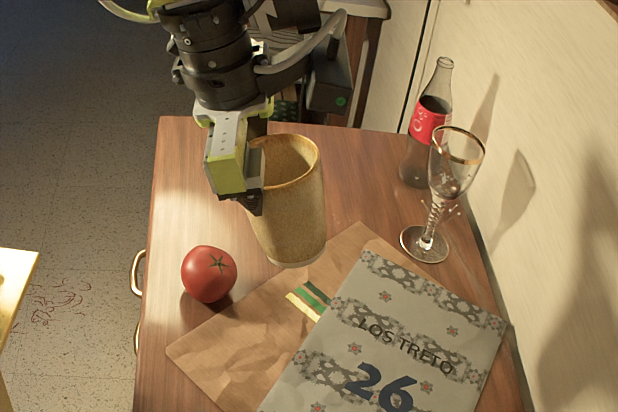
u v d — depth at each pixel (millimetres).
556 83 652
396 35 1273
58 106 2288
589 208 604
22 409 1533
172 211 895
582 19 568
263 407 708
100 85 2377
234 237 868
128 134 2184
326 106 471
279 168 641
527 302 757
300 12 452
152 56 2519
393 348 761
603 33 530
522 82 741
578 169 622
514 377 740
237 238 867
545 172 702
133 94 2339
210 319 781
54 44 2587
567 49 614
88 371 1605
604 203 572
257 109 522
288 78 510
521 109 753
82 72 2437
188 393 722
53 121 2230
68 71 2443
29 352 1634
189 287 770
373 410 708
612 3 441
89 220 1923
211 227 878
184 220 885
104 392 1570
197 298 777
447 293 816
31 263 826
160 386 726
